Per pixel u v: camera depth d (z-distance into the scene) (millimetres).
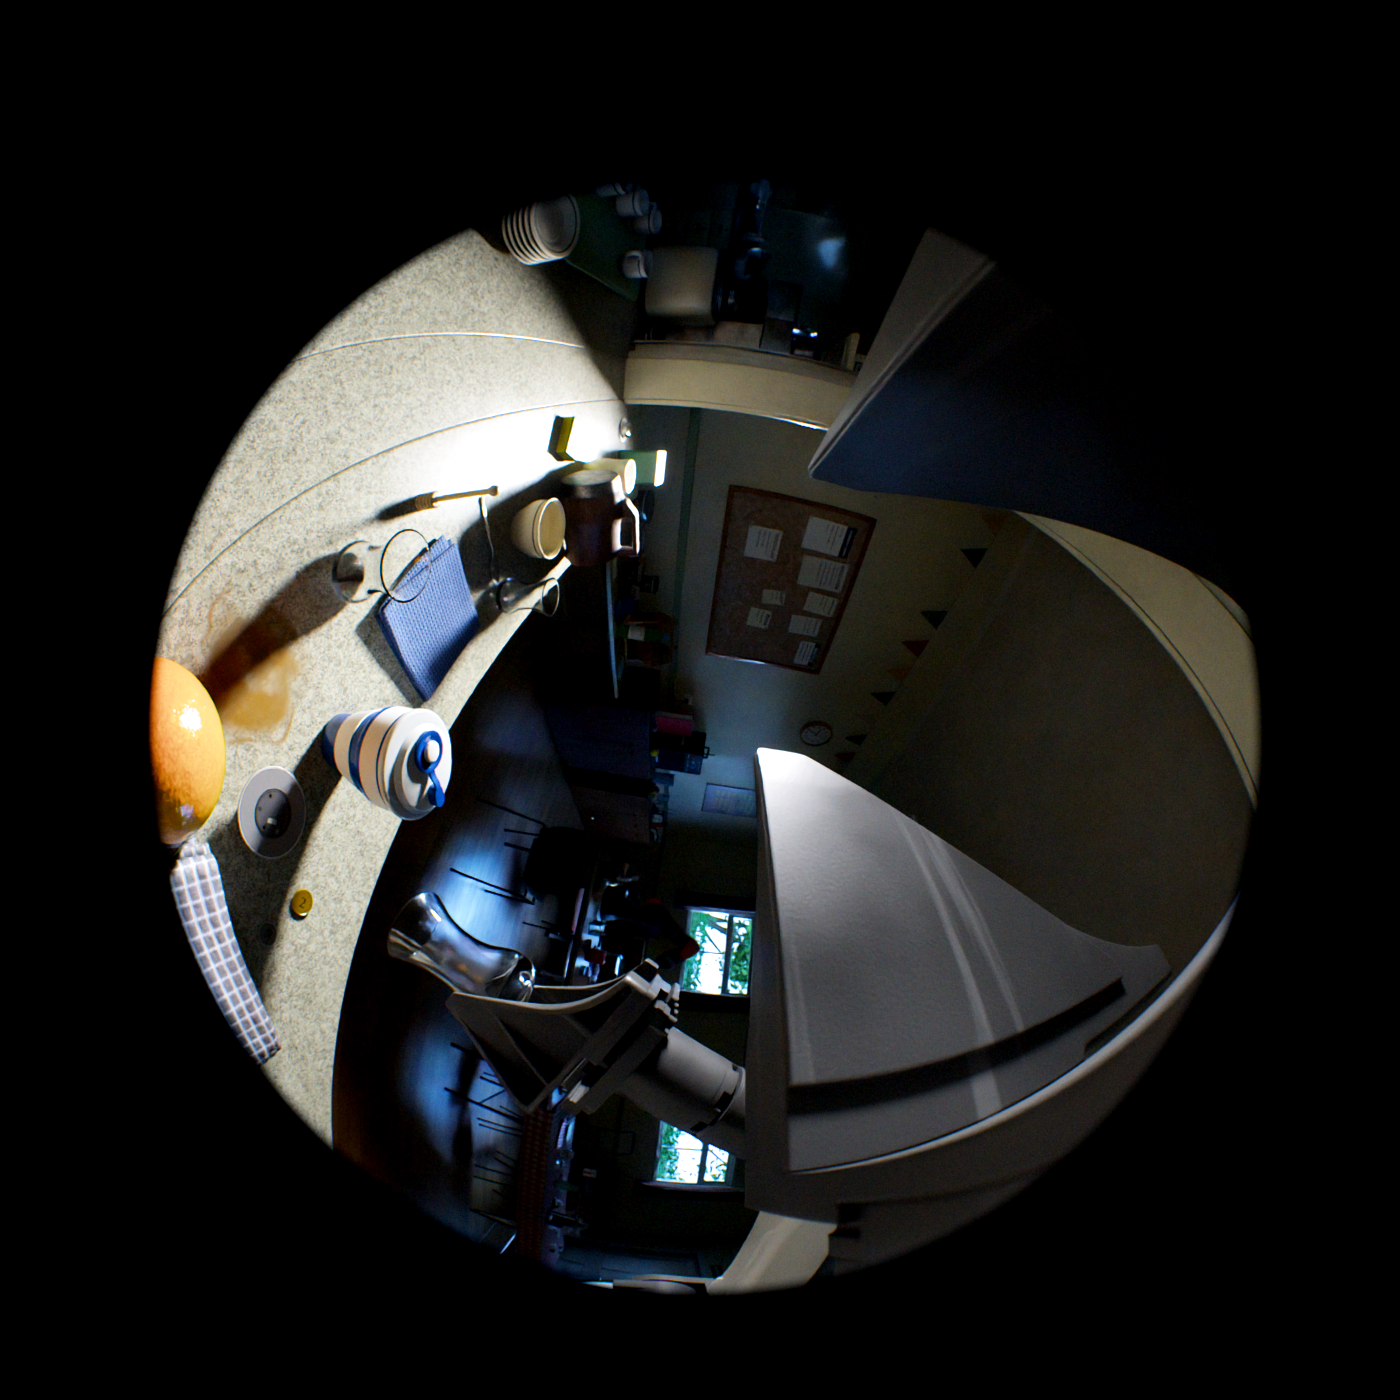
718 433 1556
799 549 2032
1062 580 1355
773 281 548
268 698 143
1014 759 1788
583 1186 1663
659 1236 1422
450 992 1480
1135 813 834
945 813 2449
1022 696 1761
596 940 2355
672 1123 127
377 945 979
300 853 178
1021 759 1723
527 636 2260
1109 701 1066
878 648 2513
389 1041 863
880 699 2853
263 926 115
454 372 208
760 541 2027
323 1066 115
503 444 364
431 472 263
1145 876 691
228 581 79
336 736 206
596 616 2578
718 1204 1898
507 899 2347
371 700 275
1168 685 683
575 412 514
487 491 267
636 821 3946
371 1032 773
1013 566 1761
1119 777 967
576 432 514
